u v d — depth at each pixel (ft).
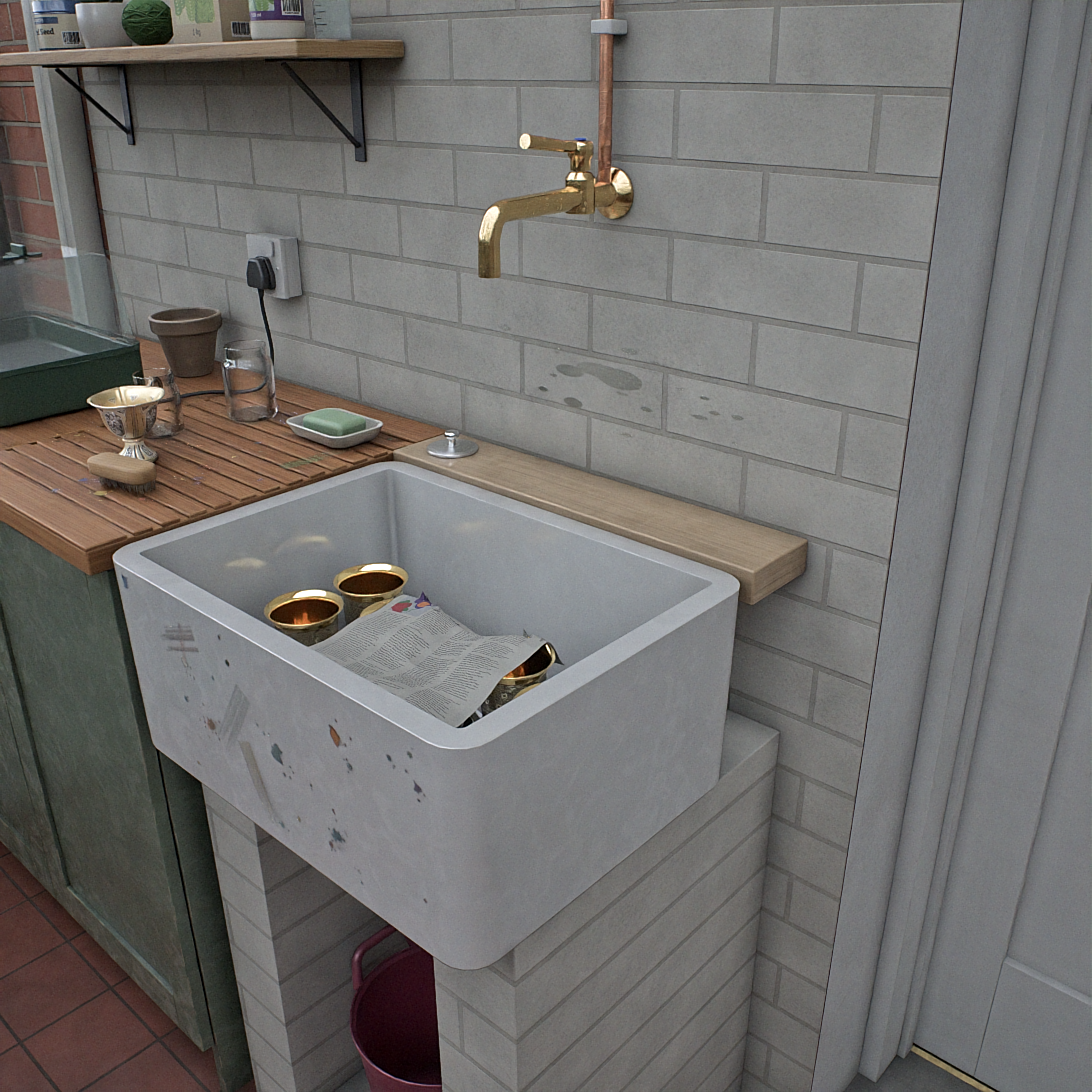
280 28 4.320
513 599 4.270
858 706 3.876
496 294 4.461
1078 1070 4.711
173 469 4.457
